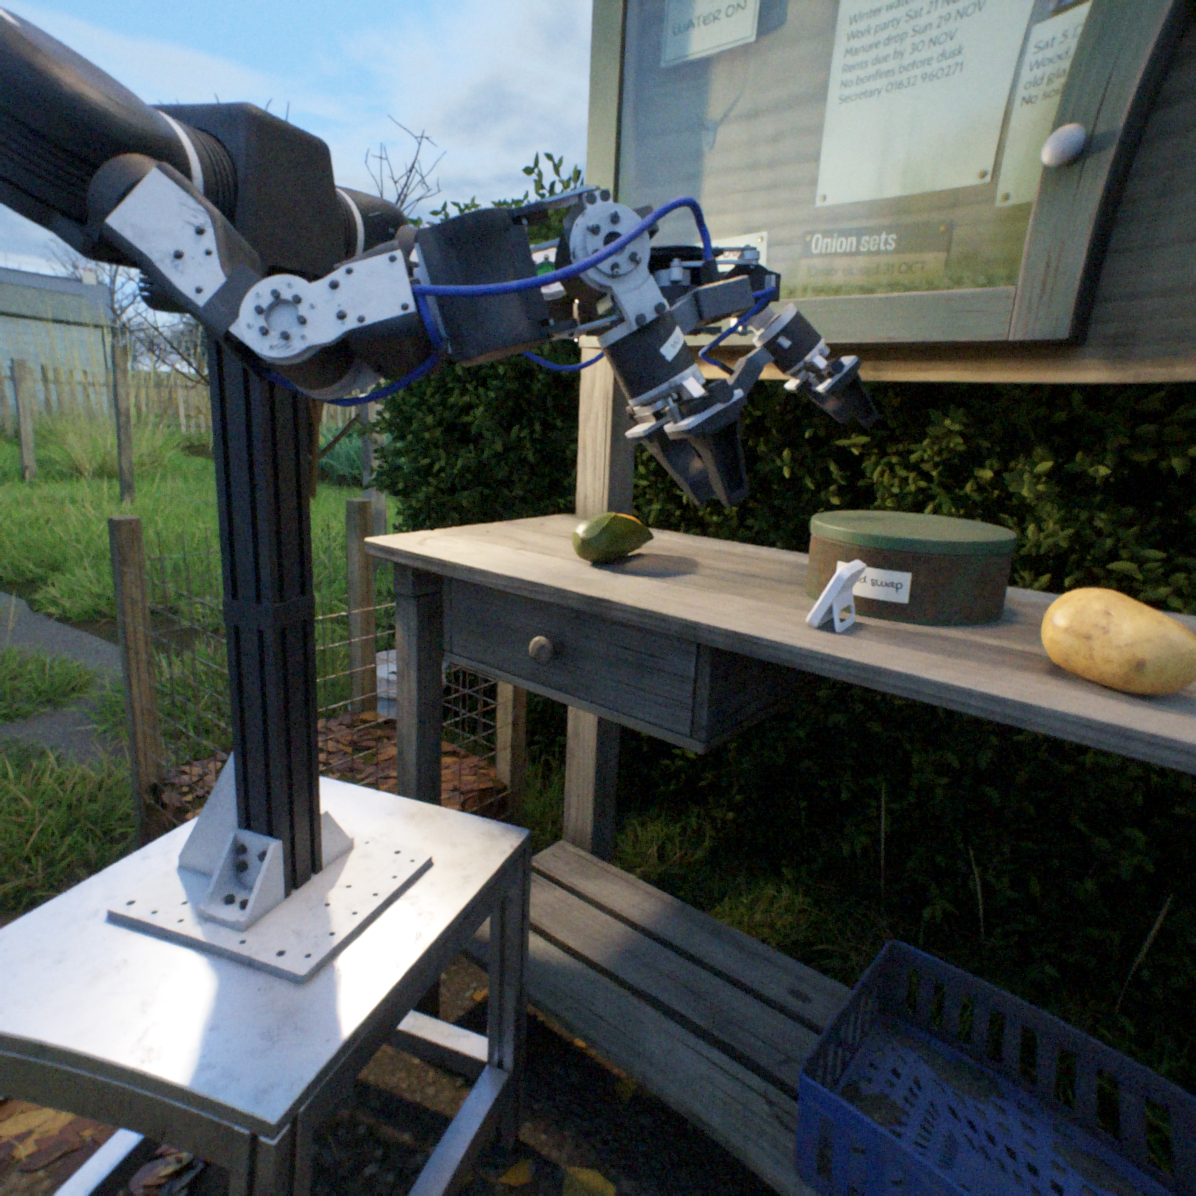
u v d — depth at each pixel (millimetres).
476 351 540
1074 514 1189
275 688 793
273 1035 687
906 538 761
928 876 1436
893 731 1465
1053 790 1367
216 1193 1070
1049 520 1185
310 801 875
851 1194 877
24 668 2688
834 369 804
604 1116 1162
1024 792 1352
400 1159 1094
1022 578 1326
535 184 1624
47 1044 692
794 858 1679
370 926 825
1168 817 1318
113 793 1977
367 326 519
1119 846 1297
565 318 860
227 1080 647
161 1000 724
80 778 1884
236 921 796
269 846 828
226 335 537
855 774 1619
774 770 1690
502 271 529
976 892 1456
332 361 552
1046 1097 1003
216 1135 641
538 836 1843
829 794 1629
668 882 1715
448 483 2194
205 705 2402
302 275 757
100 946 790
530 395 1981
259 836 837
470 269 527
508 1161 1094
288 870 846
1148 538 1174
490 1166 1088
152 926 807
